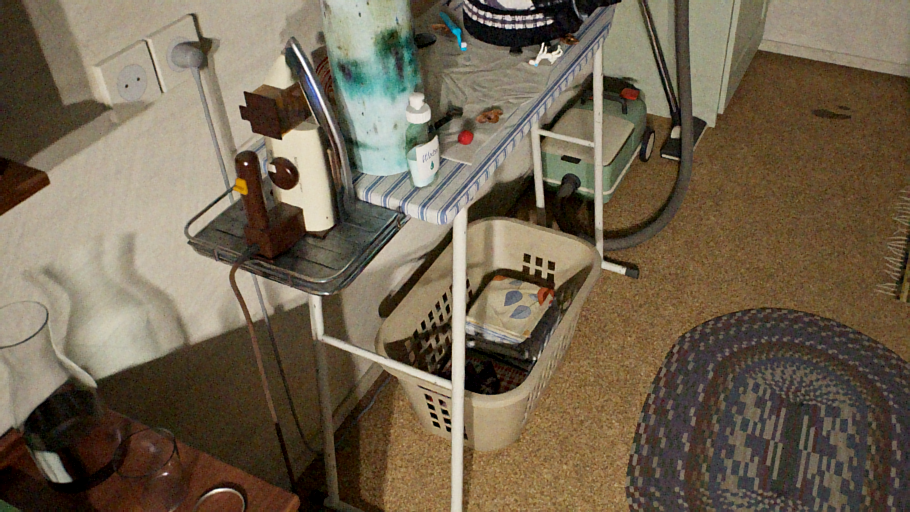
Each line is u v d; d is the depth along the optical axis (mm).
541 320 2009
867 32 3154
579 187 2503
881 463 1814
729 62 2746
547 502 1754
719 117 2960
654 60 2860
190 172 1295
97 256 1171
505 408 1715
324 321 1764
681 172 2586
